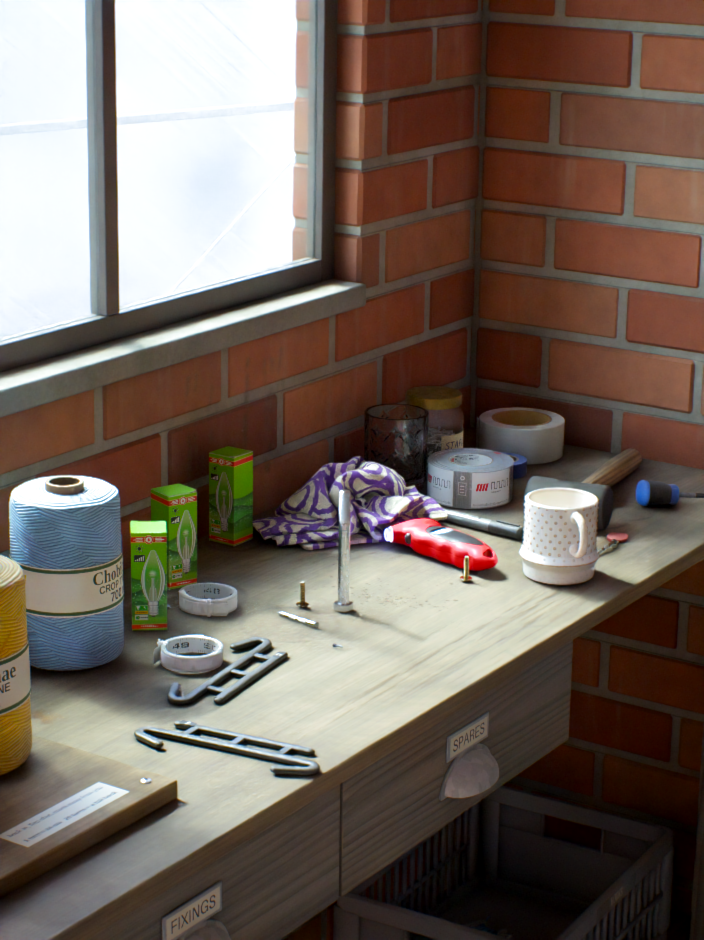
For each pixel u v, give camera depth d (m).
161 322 2.553
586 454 2.972
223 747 1.999
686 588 2.993
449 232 2.995
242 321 2.600
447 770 2.197
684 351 2.916
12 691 1.870
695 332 2.896
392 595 2.415
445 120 2.934
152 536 2.265
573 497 2.498
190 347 2.521
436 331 3.016
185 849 1.809
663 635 3.030
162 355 2.479
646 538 2.624
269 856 1.941
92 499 2.135
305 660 2.223
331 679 2.174
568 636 2.336
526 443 2.909
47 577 2.135
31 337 2.365
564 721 2.410
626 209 2.915
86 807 1.841
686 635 3.013
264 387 2.688
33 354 2.372
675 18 2.813
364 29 2.740
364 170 2.794
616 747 3.114
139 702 2.110
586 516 2.436
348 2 2.738
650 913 2.901
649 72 2.848
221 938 1.866
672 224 2.883
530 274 3.020
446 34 2.903
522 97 2.962
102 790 1.873
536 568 2.455
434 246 2.968
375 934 2.731
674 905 3.121
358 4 2.731
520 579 2.473
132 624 2.290
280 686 2.155
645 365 2.948
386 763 2.091
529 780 3.215
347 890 2.069
